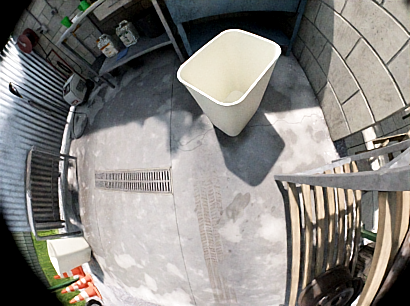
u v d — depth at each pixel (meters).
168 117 0.982
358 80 0.421
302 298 0.274
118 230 0.753
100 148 1.014
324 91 0.745
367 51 0.299
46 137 0.856
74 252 0.464
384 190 0.088
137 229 0.747
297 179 0.430
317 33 0.605
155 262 0.650
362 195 0.578
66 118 1.237
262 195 0.732
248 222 0.692
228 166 0.814
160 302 0.492
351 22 0.307
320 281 0.290
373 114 0.368
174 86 1.068
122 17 0.881
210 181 0.801
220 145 0.861
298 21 0.656
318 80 0.784
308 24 0.648
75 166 1.020
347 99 0.542
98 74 0.969
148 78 1.163
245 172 0.789
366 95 0.392
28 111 0.533
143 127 0.992
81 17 0.375
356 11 0.239
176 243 0.695
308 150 0.765
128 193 0.844
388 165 0.116
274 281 0.512
